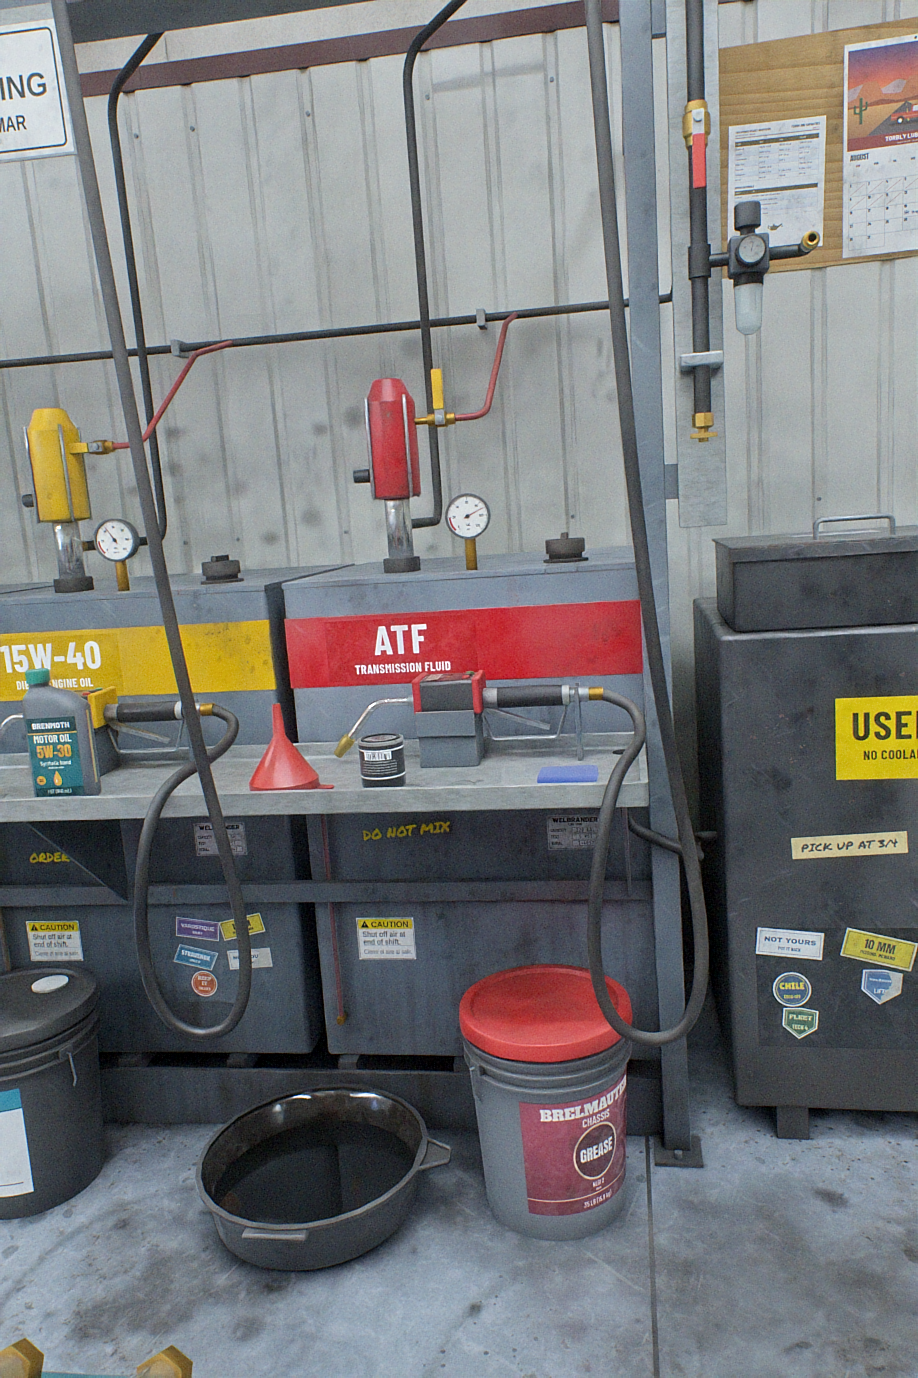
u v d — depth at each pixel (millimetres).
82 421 2819
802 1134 2025
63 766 1788
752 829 1924
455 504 2002
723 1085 2226
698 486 1774
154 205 2688
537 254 2563
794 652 1856
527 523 2682
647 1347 1568
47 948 2248
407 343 2649
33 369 2815
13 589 2536
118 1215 1953
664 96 2459
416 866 2084
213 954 2189
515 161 2534
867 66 2383
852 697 1855
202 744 1639
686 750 2722
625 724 1967
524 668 1977
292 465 2751
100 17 1792
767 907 1946
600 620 1939
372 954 2132
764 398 2540
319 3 1788
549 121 2514
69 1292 1770
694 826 2754
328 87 2571
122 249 2720
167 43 2793
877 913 1916
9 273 2778
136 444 1561
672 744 1518
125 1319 1700
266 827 2120
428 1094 2124
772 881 1936
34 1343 1669
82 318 2769
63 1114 1979
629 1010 1815
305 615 2027
